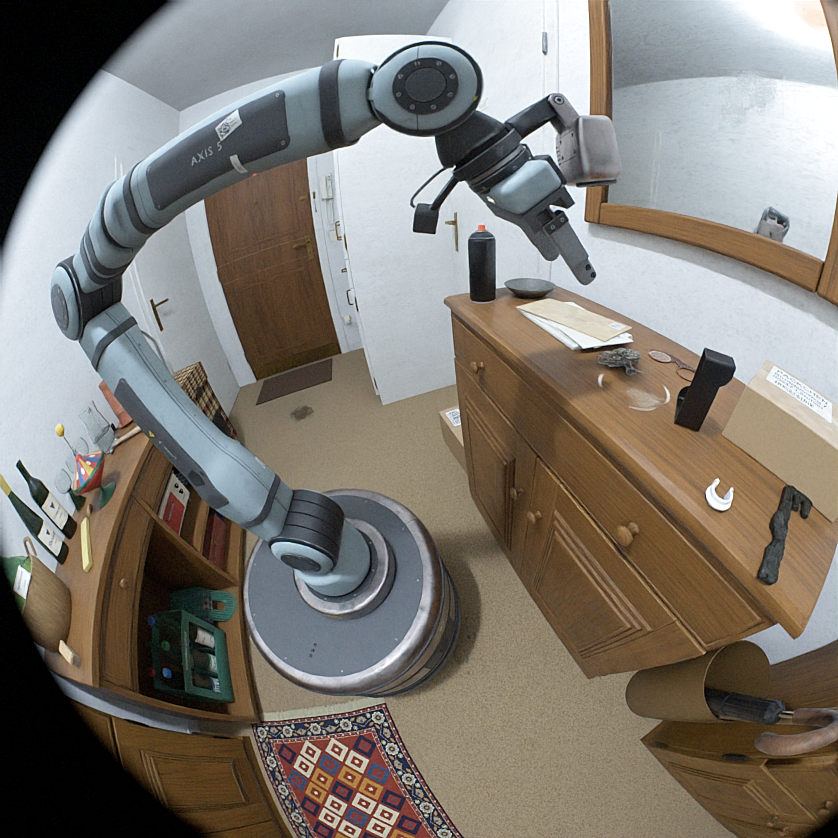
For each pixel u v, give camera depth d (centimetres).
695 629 25.3
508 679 68.6
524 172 18.1
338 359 233.5
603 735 49.9
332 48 72.1
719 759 17.6
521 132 18.3
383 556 58.1
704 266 43.4
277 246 162.8
